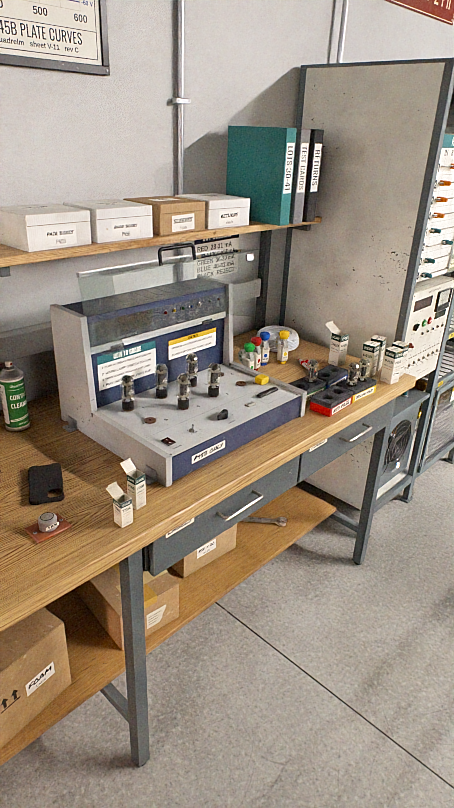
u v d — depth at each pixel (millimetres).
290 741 1696
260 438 1562
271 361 2089
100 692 1817
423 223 1931
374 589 2279
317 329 2382
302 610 2163
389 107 1894
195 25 1715
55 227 1345
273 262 2381
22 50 1369
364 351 1962
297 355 2156
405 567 2403
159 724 1727
